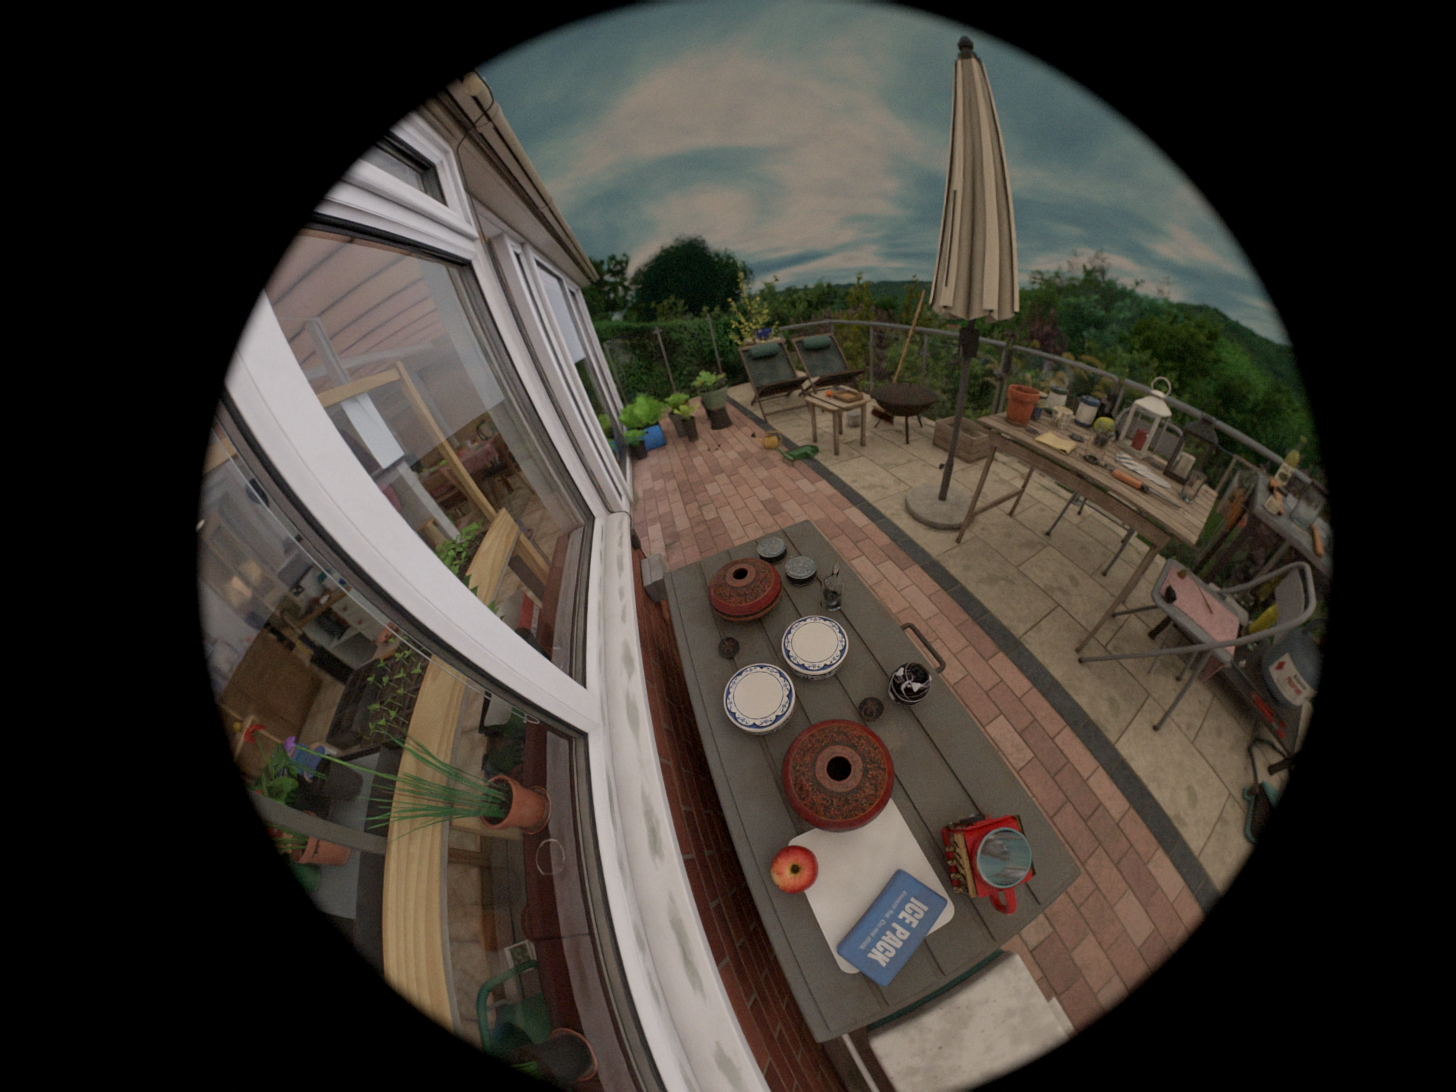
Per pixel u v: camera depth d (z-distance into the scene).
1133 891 0.387
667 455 3.117
